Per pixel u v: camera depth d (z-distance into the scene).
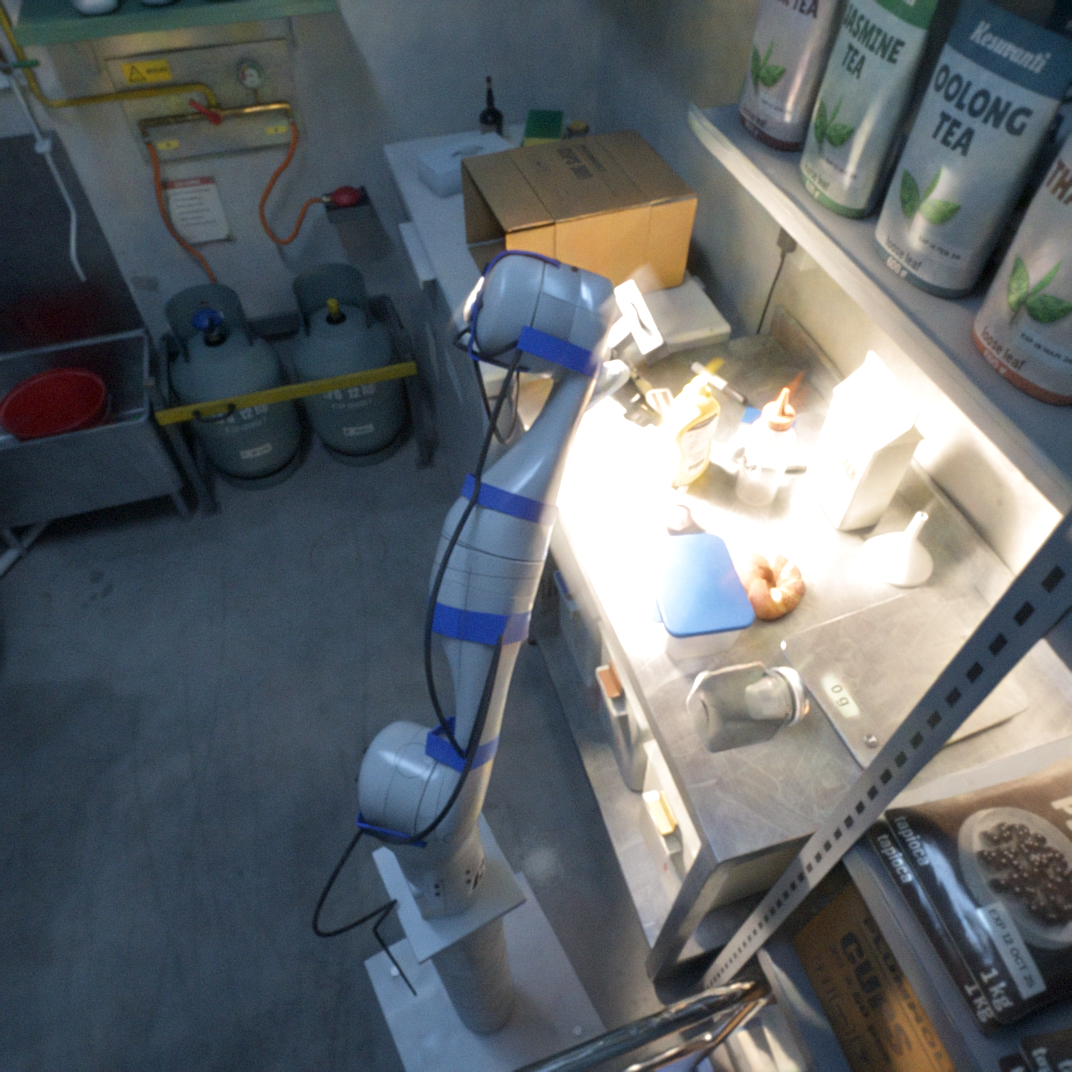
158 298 2.251
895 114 0.879
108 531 2.373
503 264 0.616
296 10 1.643
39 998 1.606
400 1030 1.556
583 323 0.620
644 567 1.211
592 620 1.619
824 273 1.398
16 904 1.718
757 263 1.600
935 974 0.749
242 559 2.304
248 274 2.277
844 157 0.942
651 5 1.769
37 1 1.652
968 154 0.779
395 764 0.686
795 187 1.030
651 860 1.611
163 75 1.839
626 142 1.644
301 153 2.075
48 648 2.120
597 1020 1.564
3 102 1.804
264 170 2.079
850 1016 1.030
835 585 1.187
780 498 1.297
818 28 0.972
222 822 1.826
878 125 0.893
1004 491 1.120
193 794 1.868
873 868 0.809
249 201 2.127
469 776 0.676
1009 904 0.714
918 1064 0.889
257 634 2.143
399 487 2.477
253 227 2.181
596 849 1.783
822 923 1.046
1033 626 0.516
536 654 2.099
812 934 1.085
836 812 0.838
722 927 1.532
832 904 1.003
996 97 0.746
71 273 2.113
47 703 2.019
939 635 1.106
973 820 0.764
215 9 1.601
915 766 0.680
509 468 0.653
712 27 1.555
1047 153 0.806
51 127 1.867
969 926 0.715
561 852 1.779
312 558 2.304
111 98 1.821
